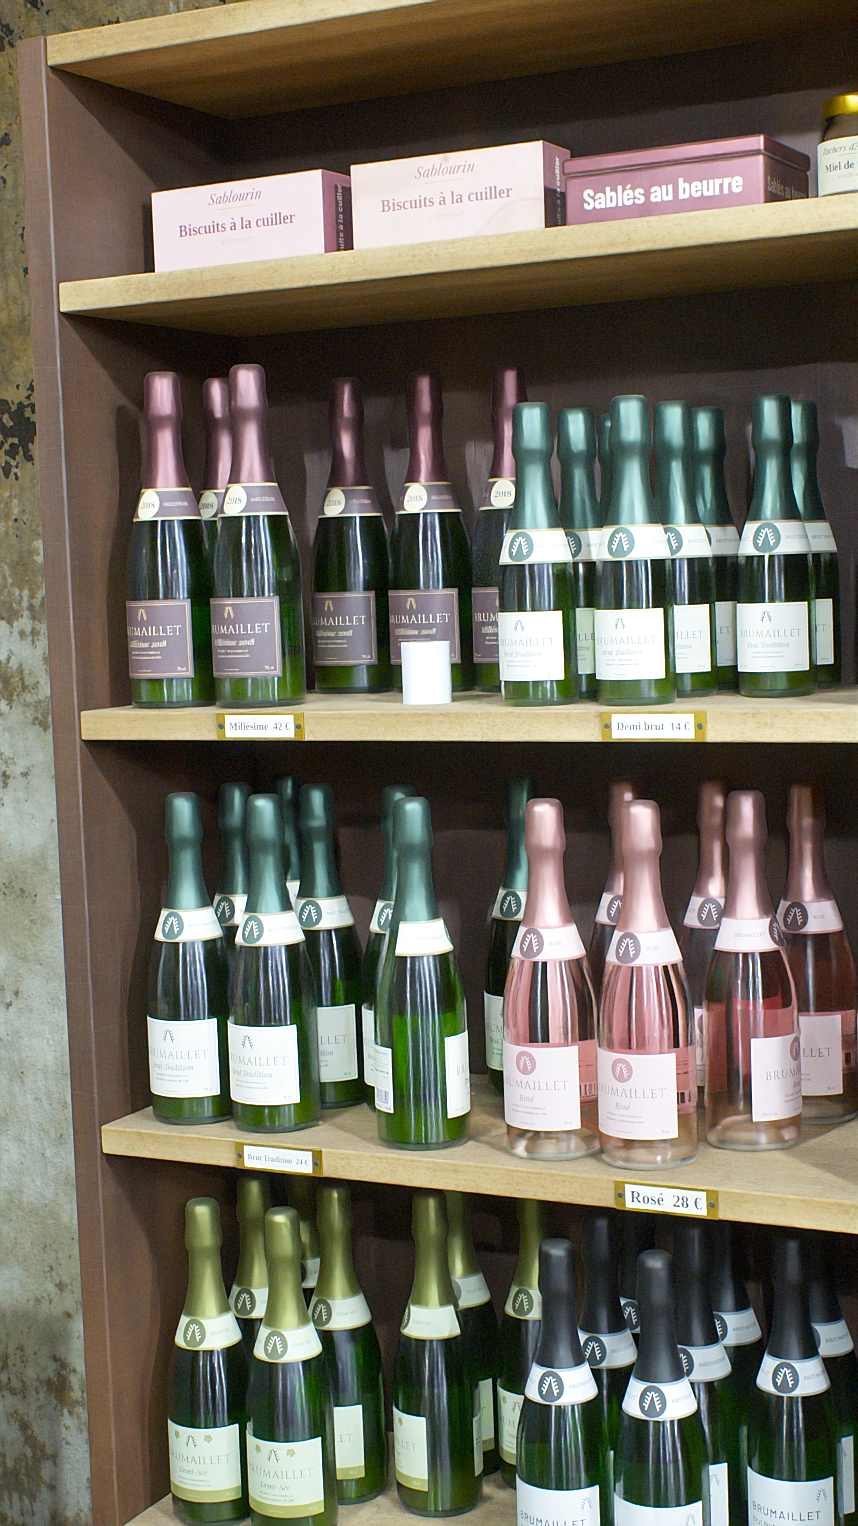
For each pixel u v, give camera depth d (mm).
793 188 1981
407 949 2059
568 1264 2050
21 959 2655
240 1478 2234
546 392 2264
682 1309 2103
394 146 2316
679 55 2165
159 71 2157
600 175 1982
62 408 2145
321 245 2148
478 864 2351
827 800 2169
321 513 2305
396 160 2105
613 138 2205
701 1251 2093
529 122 2244
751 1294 2256
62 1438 2700
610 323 2225
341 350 2367
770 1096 2013
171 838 2194
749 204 1920
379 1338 2465
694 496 2130
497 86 2256
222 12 2024
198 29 2037
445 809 2363
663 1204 1933
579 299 2188
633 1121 1966
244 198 2185
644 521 1937
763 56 2127
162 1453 2313
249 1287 2318
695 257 1913
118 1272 2240
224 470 2246
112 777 2223
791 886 2117
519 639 1982
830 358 2126
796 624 1979
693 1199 1920
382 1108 2079
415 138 2304
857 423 2120
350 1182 2463
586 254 1885
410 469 2262
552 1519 2043
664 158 1950
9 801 2641
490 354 2288
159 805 2297
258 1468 2191
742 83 2139
